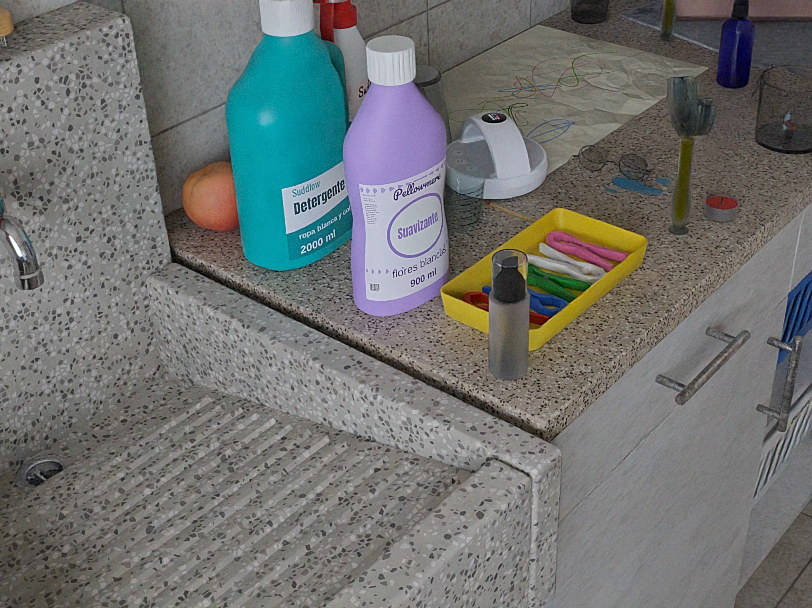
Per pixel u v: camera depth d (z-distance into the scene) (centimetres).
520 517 99.5
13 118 108.3
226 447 115.7
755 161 144.1
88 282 121.9
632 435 126.3
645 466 132.5
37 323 118.6
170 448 118.6
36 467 123.0
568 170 143.9
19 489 119.8
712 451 149.2
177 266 128.9
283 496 106.8
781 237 142.0
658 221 132.9
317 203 124.6
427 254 117.8
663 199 137.0
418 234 116.0
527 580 105.2
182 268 128.5
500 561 99.4
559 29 182.9
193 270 131.8
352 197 113.0
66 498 114.0
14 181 110.7
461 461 104.9
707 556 163.4
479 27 174.4
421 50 165.6
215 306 122.0
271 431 117.7
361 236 115.1
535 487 100.1
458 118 157.3
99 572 101.9
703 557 162.1
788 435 201.3
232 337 120.9
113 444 121.7
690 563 158.3
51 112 111.3
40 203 113.9
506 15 178.7
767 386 158.0
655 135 151.0
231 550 100.2
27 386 120.3
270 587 95.4
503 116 138.8
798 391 181.6
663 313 117.8
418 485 104.2
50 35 110.9
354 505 102.7
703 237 129.6
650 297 120.3
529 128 153.9
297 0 115.9
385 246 114.7
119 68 115.7
